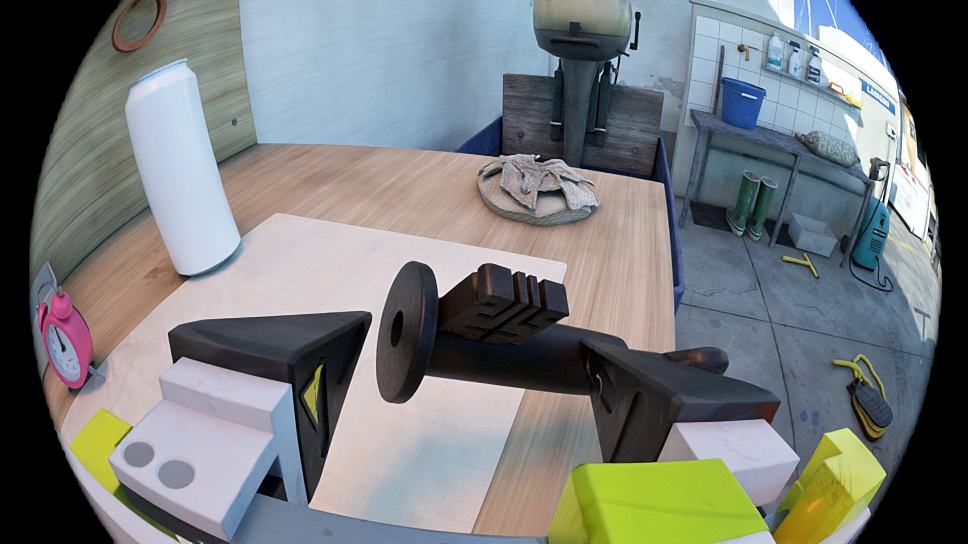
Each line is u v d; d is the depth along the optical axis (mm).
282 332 71
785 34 1601
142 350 202
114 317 228
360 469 157
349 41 741
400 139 1048
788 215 2238
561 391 122
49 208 219
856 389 1119
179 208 232
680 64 2266
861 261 1804
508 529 137
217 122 479
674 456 59
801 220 2087
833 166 1569
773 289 1689
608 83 1152
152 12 282
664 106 2477
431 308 90
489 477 156
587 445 168
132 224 362
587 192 345
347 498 145
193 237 247
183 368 53
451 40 1177
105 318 225
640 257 289
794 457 50
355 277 269
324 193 386
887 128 1466
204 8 371
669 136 2581
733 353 1373
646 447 69
